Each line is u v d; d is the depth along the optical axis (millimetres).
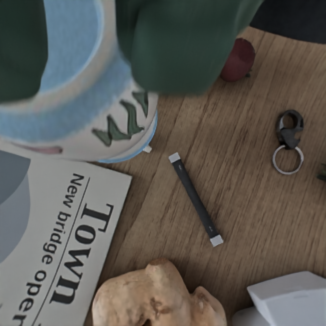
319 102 242
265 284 213
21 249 216
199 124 239
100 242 217
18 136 70
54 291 213
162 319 182
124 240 226
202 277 223
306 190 232
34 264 215
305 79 244
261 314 202
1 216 219
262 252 226
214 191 231
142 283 192
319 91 243
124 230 227
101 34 67
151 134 164
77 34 69
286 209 230
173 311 183
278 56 247
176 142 236
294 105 241
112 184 223
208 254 225
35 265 215
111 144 91
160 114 239
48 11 70
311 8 849
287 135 228
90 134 75
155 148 236
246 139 237
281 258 225
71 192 222
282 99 242
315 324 182
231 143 237
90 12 70
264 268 224
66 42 69
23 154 225
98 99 67
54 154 86
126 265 223
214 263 224
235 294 222
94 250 217
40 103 65
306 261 225
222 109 240
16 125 67
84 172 224
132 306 184
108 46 66
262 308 191
